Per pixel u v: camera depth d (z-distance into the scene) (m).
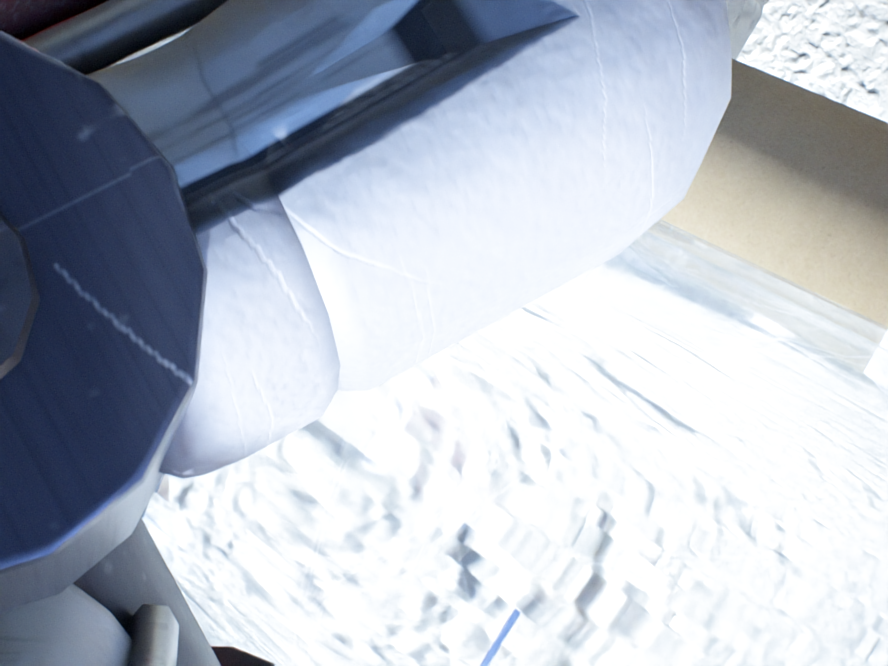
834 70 0.488
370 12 0.063
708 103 0.066
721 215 0.357
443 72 0.062
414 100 0.061
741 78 0.371
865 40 0.486
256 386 0.062
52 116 0.058
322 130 0.061
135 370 0.057
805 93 0.371
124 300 0.058
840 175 0.353
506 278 0.065
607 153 0.064
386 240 0.061
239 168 0.060
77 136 0.058
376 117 0.061
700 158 0.068
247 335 0.061
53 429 0.057
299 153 0.060
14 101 0.058
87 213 0.058
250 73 0.063
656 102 0.064
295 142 0.061
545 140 0.063
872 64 0.485
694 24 0.065
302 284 0.061
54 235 0.058
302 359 0.062
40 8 0.215
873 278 0.344
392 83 0.062
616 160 0.064
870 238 0.346
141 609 0.085
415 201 0.061
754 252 0.354
